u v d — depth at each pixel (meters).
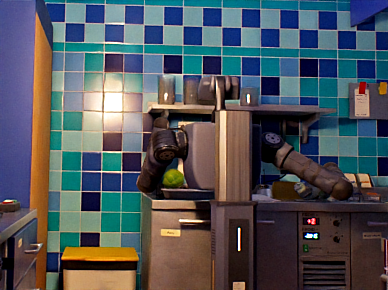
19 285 1.839
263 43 3.448
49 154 3.321
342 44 3.468
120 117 3.379
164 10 3.437
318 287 2.784
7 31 2.456
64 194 3.332
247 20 3.454
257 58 3.440
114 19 3.421
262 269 2.774
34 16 2.466
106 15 3.420
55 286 3.292
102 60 3.399
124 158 3.362
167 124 2.931
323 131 3.424
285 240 2.789
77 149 3.355
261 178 3.388
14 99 2.436
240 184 2.353
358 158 3.421
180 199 2.835
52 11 3.408
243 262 2.314
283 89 3.433
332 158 3.415
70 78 3.384
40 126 2.784
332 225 2.804
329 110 3.158
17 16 2.463
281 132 3.413
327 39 3.467
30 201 2.439
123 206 3.342
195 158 2.437
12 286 1.705
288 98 3.430
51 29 3.276
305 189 2.937
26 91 2.441
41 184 2.893
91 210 3.332
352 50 3.468
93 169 3.350
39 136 2.748
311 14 3.474
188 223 2.729
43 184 2.999
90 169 3.349
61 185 3.336
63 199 3.330
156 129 2.913
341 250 2.797
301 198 3.057
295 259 2.784
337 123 3.431
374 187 3.201
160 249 2.760
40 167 2.826
